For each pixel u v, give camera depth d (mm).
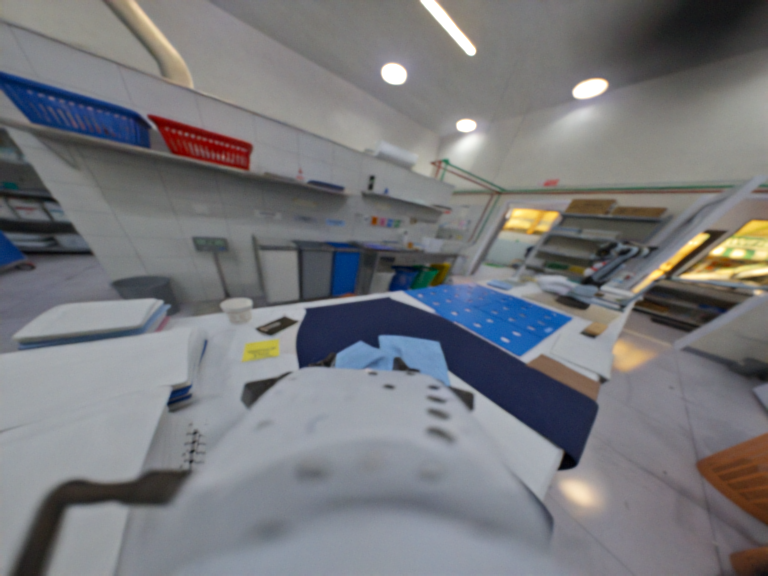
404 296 940
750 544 763
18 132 975
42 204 2203
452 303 927
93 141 945
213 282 1842
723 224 3836
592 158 2699
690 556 708
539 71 2360
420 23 2008
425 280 2904
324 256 1830
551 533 242
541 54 2143
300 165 1650
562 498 816
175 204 1407
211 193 1470
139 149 997
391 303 825
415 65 2549
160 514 158
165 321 477
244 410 328
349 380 101
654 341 2532
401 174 2172
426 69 2587
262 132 1417
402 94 3167
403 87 2999
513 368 529
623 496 854
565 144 2886
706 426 1299
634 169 2438
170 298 1553
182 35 2157
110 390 259
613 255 1189
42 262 2174
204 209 1479
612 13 1682
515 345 643
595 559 668
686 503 863
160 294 1471
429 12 1892
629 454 1039
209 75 2397
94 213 1245
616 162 2540
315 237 2094
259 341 491
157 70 2204
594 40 1920
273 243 1862
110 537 119
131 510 133
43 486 134
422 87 2937
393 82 2924
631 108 2379
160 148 1227
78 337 342
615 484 894
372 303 797
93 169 1148
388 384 99
